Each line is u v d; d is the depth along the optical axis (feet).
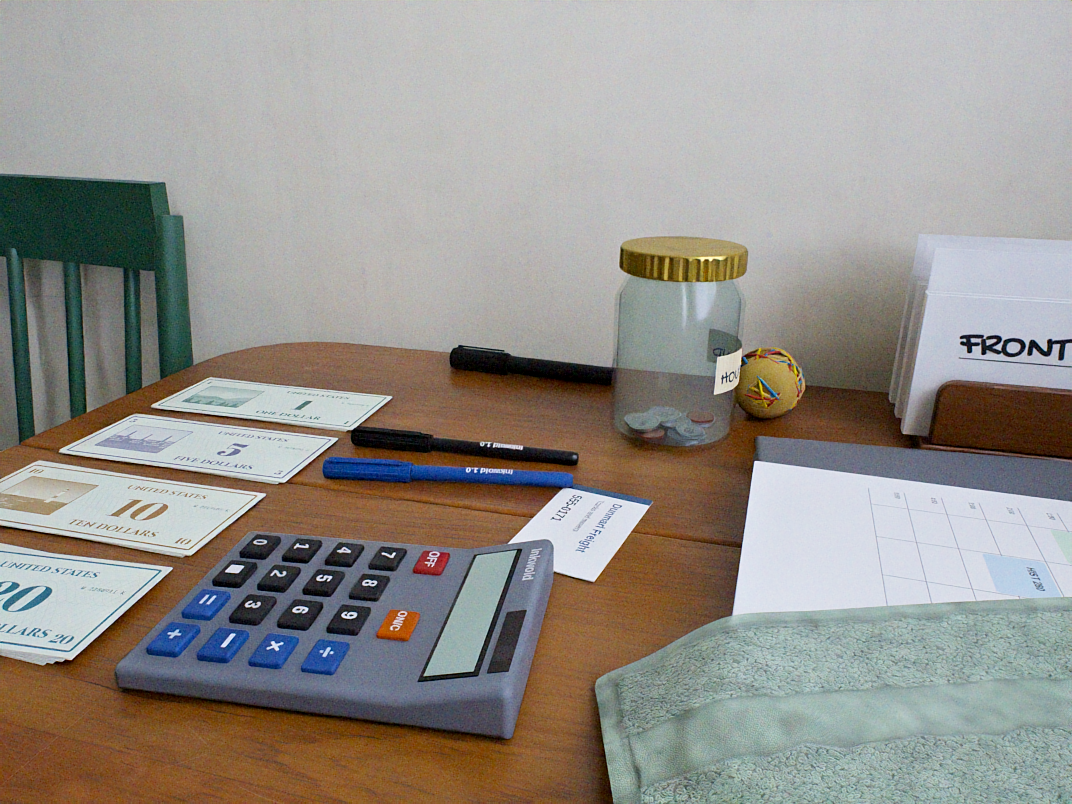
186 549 1.281
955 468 1.428
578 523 1.376
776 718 0.818
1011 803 0.725
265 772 0.870
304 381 2.071
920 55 1.829
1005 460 1.462
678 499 1.471
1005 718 0.824
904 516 1.253
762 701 0.840
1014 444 1.608
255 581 1.140
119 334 2.719
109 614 1.107
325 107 2.251
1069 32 1.741
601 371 2.044
